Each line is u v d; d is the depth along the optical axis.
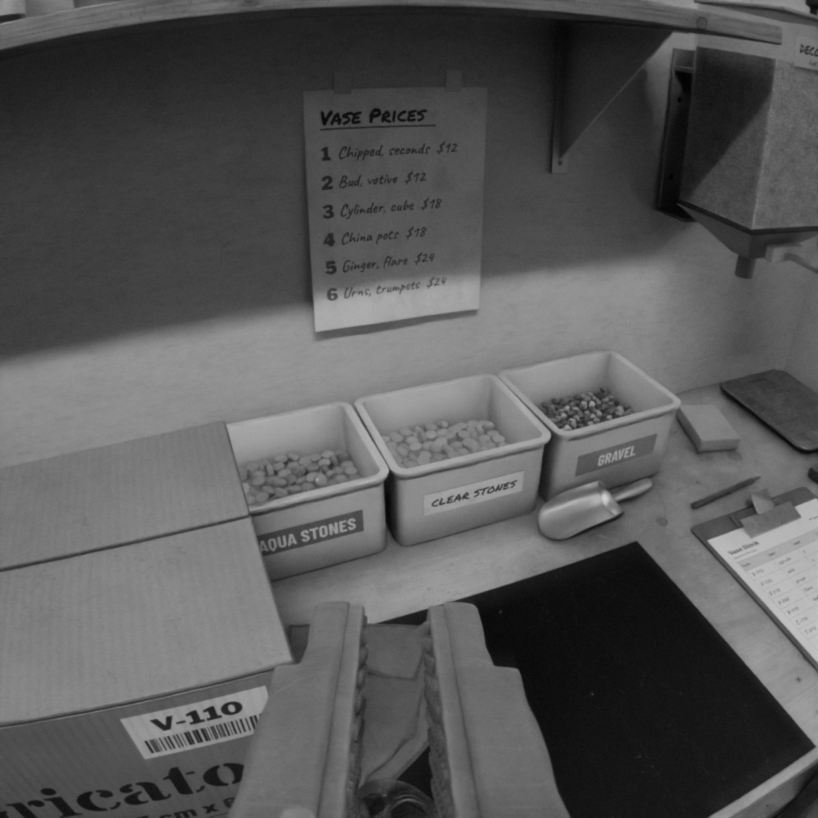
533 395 0.938
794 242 0.741
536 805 0.076
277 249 0.723
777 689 0.578
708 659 0.620
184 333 0.734
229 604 0.392
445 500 0.761
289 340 0.786
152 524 0.453
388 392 0.859
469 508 0.783
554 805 0.076
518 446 0.753
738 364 1.112
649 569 0.737
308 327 0.786
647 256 0.913
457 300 0.827
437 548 0.781
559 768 0.530
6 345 0.659
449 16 0.650
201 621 0.379
